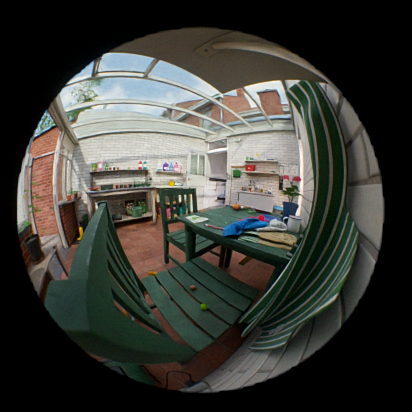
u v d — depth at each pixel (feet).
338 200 0.284
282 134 6.485
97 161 5.624
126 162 7.381
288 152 6.598
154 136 8.378
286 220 2.160
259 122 7.589
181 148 10.662
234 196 11.141
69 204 3.896
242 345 0.989
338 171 0.250
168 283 1.653
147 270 3.581
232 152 10.443
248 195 5.383
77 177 4.673
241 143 9.511
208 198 15.081
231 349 0.993
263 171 7.835
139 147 7.784
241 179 10.312
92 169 5.269
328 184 0.315
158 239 6.082
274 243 1.217
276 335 0.381
